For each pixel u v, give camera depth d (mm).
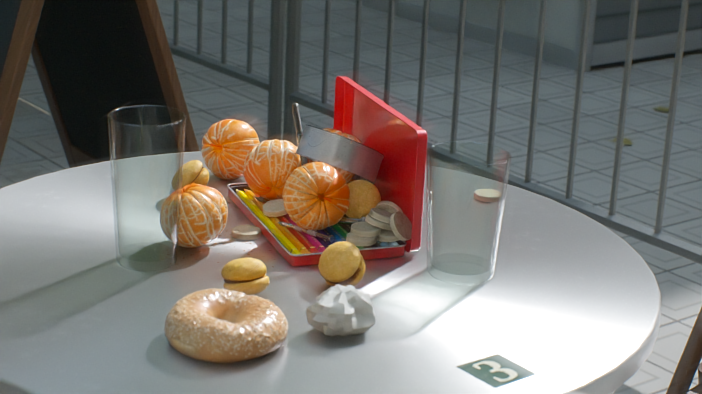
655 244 2868
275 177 1274
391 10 3404
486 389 988
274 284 1146
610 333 1086
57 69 3121
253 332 1007
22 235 1223
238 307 1048
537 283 1173
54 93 3202
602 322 1105
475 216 1319
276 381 985
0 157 2518
